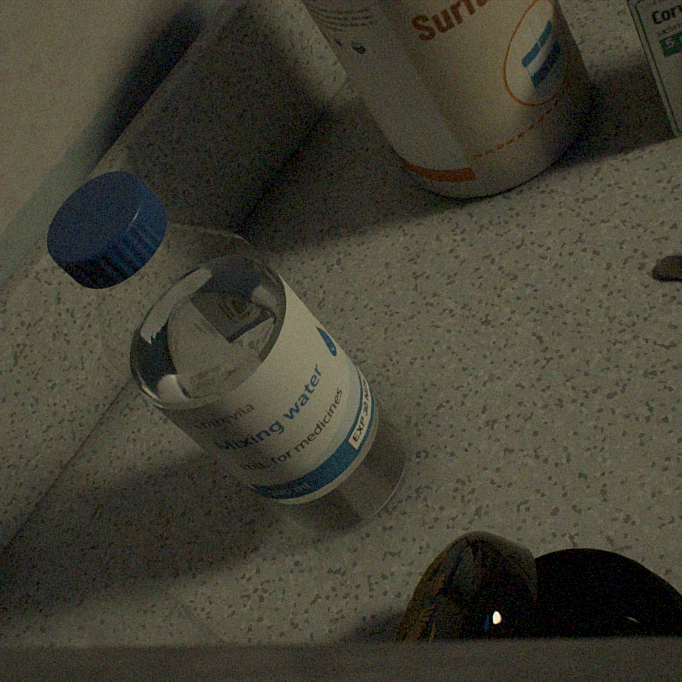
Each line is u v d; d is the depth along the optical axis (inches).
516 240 20.69
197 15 23.52
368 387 18.17
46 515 22.53
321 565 18.76
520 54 19.36
